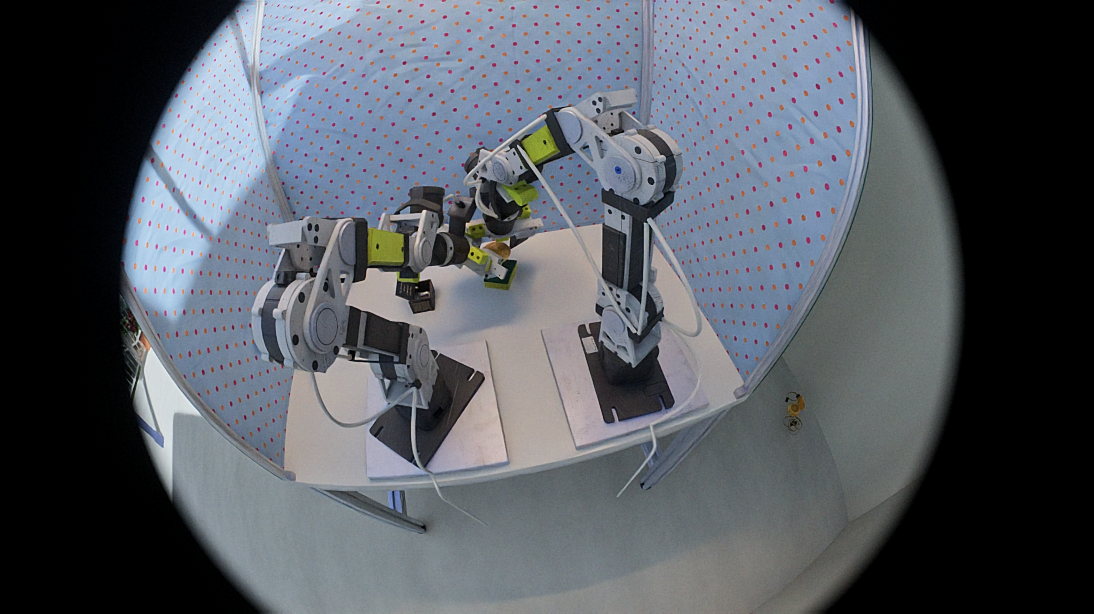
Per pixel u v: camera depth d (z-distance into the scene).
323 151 0.613
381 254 0.355
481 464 0.499
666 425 0.546
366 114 0.592
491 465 0.501
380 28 0.453
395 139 0.657
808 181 0.341
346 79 0.514
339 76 0.501
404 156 0.693
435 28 0.497
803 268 0.396
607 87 0.679
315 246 0.312
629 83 0.678
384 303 0.776
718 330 0.664
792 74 0.276
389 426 0.532
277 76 0.415
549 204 0.882
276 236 0.233
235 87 0.300
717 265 0.631
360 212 0.756
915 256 0.480
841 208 0.277
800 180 0.357
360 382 0.622
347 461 0.499
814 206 0.344
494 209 0.607
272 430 0.474
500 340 0.692
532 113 0.697
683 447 0.768
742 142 0.459
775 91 0.332
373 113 0.596
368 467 0.482
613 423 0.542
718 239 0.609
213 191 0.342
